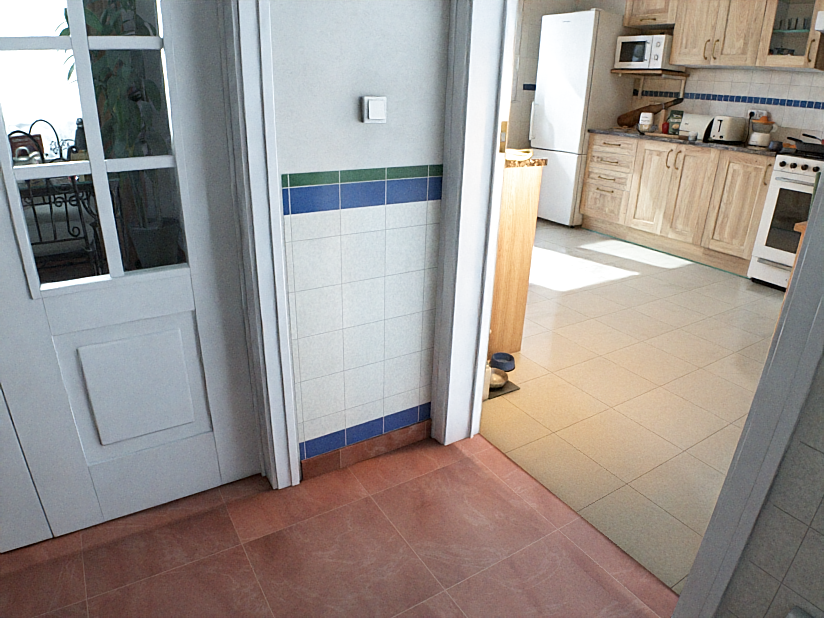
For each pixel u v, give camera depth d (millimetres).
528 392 2188
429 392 1827
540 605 1259
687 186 3856
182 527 1463
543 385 2242
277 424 1534
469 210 1537
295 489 1626
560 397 2155
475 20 1326
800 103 3535
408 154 1457
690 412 2060
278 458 1579
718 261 3824
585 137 4521
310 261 1416
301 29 1191
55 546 1370
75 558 1338
